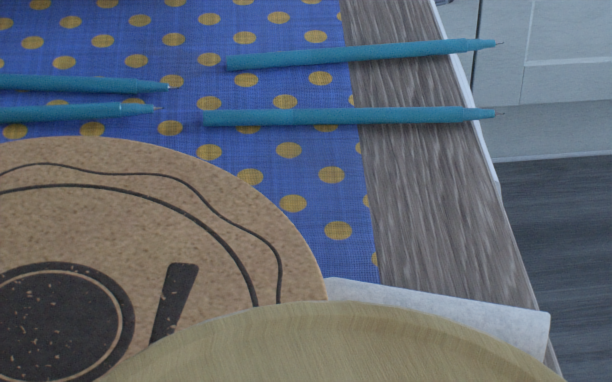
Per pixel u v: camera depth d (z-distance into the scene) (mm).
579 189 1986
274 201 581
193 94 643
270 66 661
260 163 602
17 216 478
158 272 458
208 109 634
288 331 303
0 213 478
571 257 1861
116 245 468
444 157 614
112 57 666
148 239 471
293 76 659
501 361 296
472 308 503
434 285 544
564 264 1849
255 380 290
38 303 442
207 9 706
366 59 670
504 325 498
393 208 583
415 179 600
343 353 298
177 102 637
